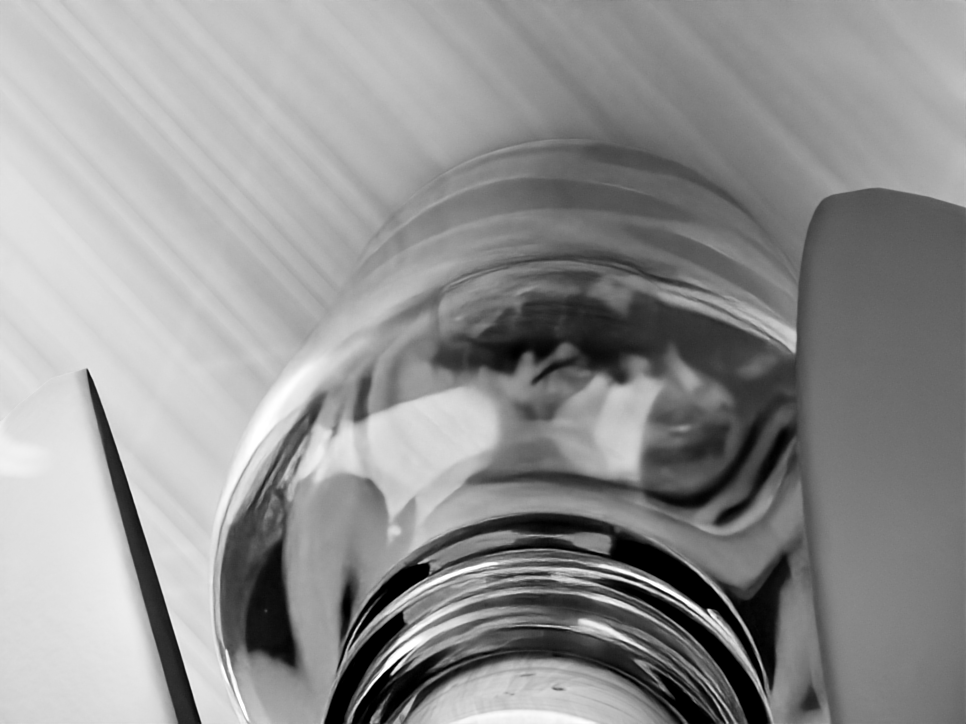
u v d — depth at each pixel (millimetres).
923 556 70
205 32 179
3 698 81
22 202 187
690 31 169
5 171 186
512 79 174
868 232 80
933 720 69
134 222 184
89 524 82
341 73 177
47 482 85
